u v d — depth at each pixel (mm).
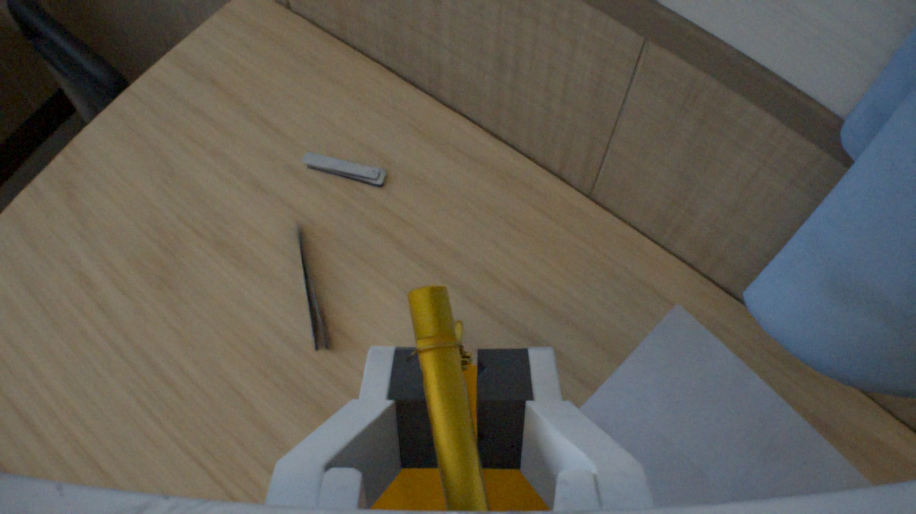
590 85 381
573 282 440
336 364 414
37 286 431
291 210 458
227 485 382
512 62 412
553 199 465
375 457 114
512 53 405
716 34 294
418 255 446
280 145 480
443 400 109
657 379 413
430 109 494
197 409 400
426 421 118
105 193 462
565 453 107
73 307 425
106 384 404
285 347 418
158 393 403
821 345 227
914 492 82
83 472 380
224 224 453
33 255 441
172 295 431
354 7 479
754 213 368
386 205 461
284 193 463
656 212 432
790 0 252
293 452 102
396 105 495
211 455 389
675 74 330
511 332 425
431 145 481
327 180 468
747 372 415
